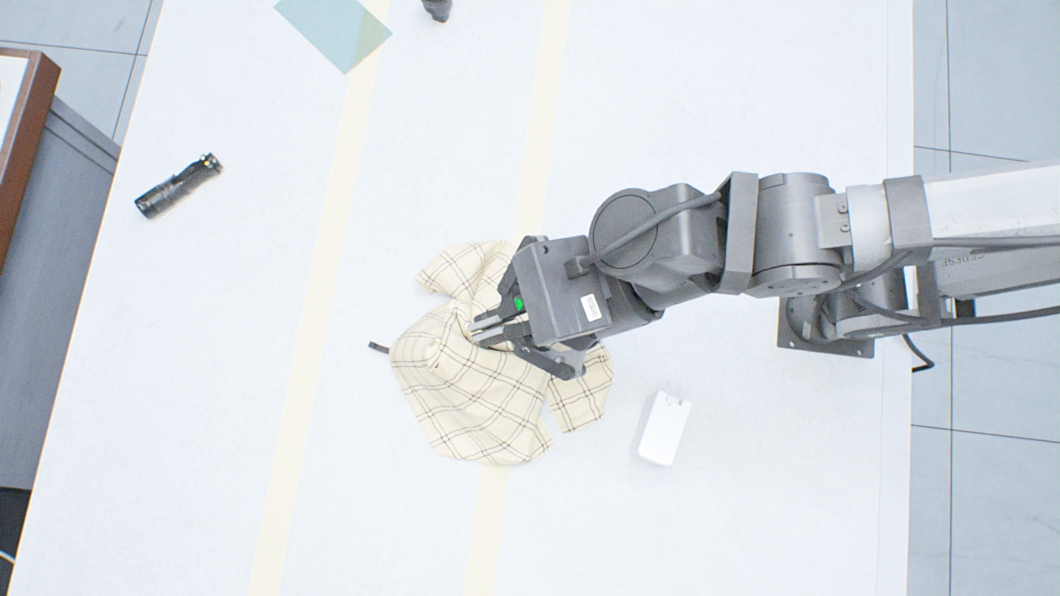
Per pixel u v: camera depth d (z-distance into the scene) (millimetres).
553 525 701
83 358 732
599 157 786
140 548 692
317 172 779
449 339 630
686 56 815
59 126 820
